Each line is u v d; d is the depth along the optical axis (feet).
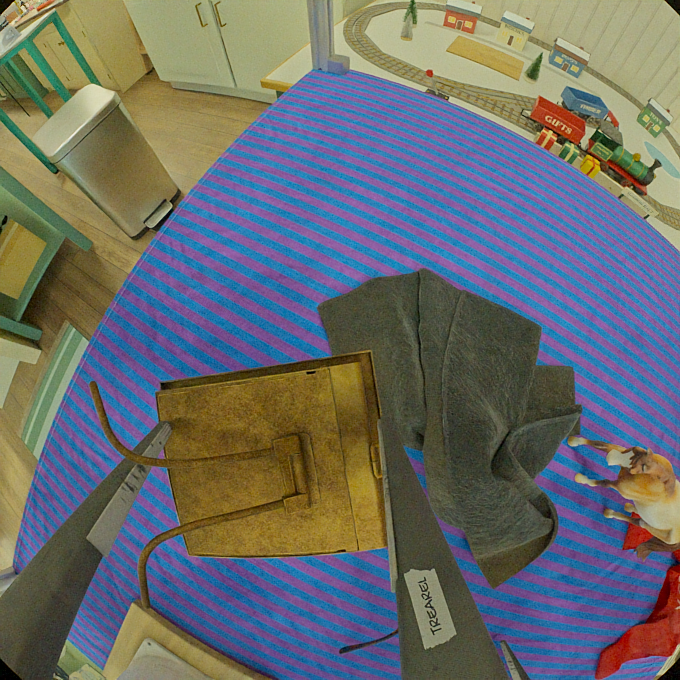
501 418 0.917
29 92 3.305
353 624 0.833
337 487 0.396
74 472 0.955
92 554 0.215
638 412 0.978
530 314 1.084
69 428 0.997
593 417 0.984
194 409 0.417
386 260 1.137
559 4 1.943
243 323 1.089
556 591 0.822
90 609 0.801
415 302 1.082
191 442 0.412
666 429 0.950
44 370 3.653
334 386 0.412
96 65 4.325
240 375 0.462
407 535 0.227
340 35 2.378
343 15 2.600
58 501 0.921
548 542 0.821
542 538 0.858
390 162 1.251
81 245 3.941
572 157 1.779
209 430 0.413
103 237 4.167
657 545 0.644
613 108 2.225
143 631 0.757
